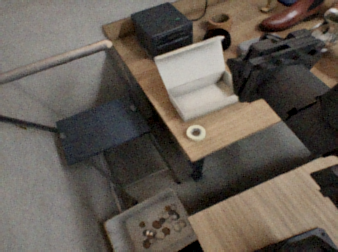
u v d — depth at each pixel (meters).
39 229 0.567
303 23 0.838
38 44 0.798
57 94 1.054
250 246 0.468
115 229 0.879
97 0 0.753
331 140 0.174
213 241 0.480
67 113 1.214
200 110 0.594
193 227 0.499
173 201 1.039
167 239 0.951
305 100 0.192
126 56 0.833
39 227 0.571
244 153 1.425
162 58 0.571
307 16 0.818
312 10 0.797
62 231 0.651
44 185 0.696
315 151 0.188
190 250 0.778
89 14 0.782
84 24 0.806
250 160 1.393
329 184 0.172
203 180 1.348
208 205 1.145
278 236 0.474
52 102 1.088
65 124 0.876
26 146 0.726
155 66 0.784
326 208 0.496
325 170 0.169
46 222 0.608
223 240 0.479
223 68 0.650
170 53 0.554
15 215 0.519
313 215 0.490
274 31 0.829
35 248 0.518
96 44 0.449
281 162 1.367
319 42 0.207
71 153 0.796
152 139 1.022
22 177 0.620
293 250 0.355
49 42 0.809
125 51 0.851
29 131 0.798
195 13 0.955
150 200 0.895
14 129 0.717
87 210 0.871
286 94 0.204
